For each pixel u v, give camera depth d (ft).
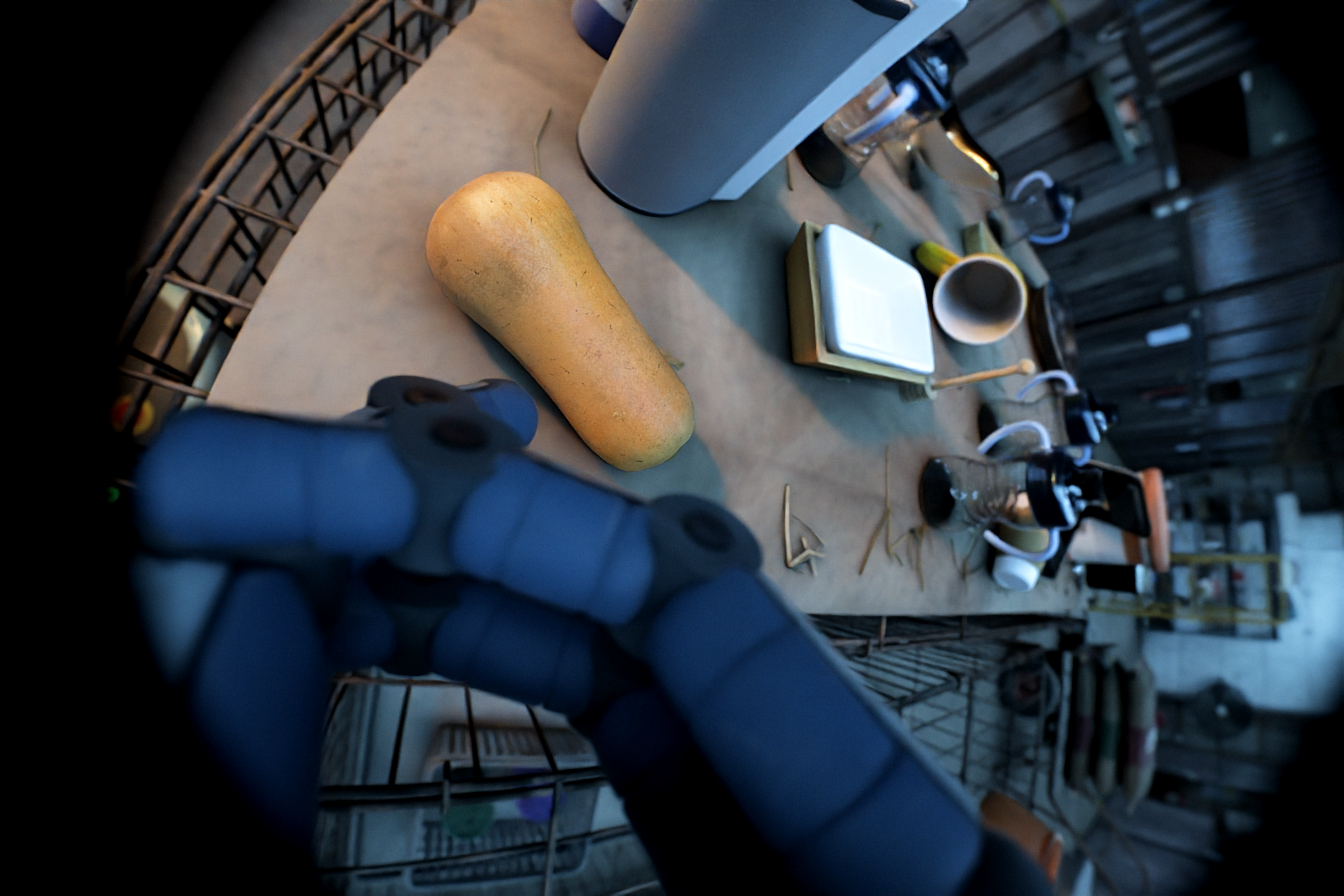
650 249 0.730
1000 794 1.461
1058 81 4.664
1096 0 3.510
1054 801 5.565
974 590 1.317
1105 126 5.063
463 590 0.172
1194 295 7.801
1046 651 7.890
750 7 0.382
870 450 1.048
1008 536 1.377
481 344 0.538
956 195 1.778
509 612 0.176
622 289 0.686
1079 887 3.956
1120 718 5.562
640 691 0.176
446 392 0.230
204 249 1.713
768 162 0.743
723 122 0.534
